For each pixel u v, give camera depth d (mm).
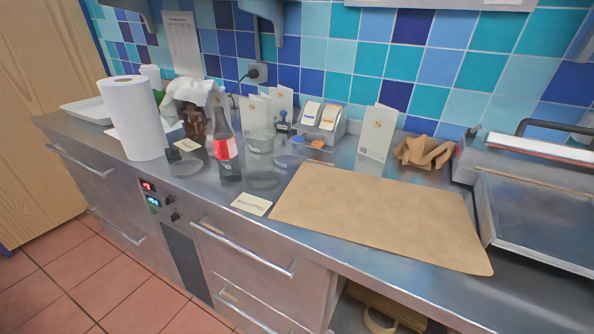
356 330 721
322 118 850
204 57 1160
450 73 726
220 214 599
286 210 575
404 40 742
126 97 636
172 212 786
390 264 462
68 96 1458
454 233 533
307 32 872
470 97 730
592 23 551
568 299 415
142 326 1147
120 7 1068
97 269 1386
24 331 1109
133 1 1105
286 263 596
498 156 643
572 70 602
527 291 425
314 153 818
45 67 1335
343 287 834
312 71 932
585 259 414
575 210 523
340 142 886
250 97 880
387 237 515
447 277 443
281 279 647
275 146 850
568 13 562
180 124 972
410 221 559
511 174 641
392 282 431
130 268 1400
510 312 393
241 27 989
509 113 703
